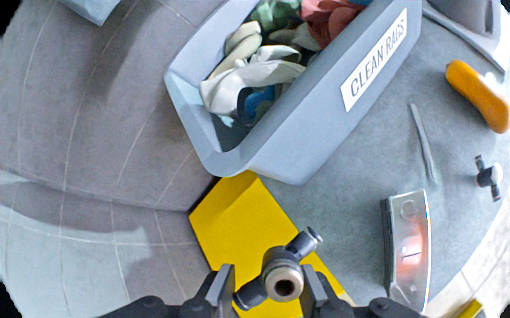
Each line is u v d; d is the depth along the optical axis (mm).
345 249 185
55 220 240
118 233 423
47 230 197
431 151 153
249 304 71
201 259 620
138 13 219
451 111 139
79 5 64
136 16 221
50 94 177
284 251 91
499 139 77
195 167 629
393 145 185
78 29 149
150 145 460
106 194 450
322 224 211
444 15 125
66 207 301
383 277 147
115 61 259
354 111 182
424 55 169
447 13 115
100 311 189
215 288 64
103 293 237
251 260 510
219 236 602
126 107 346
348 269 175
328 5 164
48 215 223
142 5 211
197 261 597
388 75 181
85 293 191
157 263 461
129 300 284
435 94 156
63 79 188
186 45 262
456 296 332
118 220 457
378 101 207
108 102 305
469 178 110
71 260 220
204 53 293
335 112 157
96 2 79
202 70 316
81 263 243
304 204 232
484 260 282
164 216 652
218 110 167
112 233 403
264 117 112
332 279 371
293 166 178
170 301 379
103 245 346
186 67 292
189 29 312
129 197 525
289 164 170
